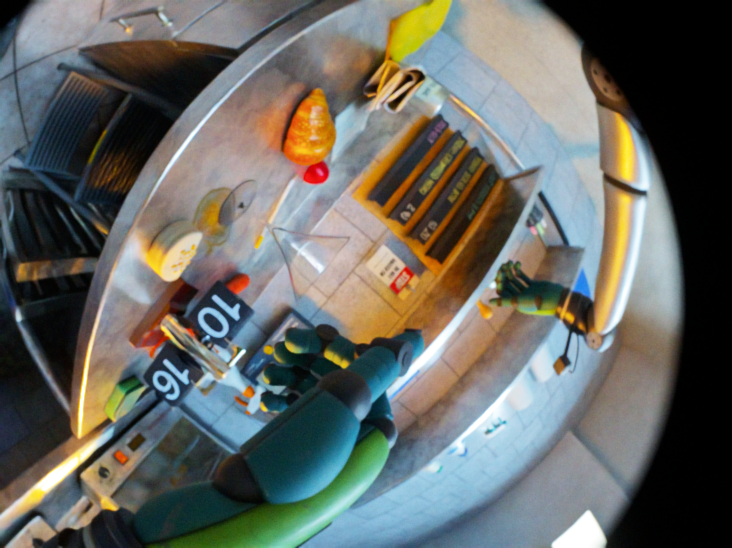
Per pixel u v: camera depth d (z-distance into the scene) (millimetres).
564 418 530
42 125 228
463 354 607
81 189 375
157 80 303
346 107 303
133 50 164
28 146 295
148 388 595
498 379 460
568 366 135
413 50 220
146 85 369
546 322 376
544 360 407
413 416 676
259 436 65
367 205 568
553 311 193
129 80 362
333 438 61
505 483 665
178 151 147
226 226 327
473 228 529
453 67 380
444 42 339
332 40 130
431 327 473
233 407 780
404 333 109
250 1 104
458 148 445
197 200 221
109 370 280
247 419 781
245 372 683
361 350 120
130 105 314
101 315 197
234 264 496
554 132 299
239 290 537
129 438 515
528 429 593
